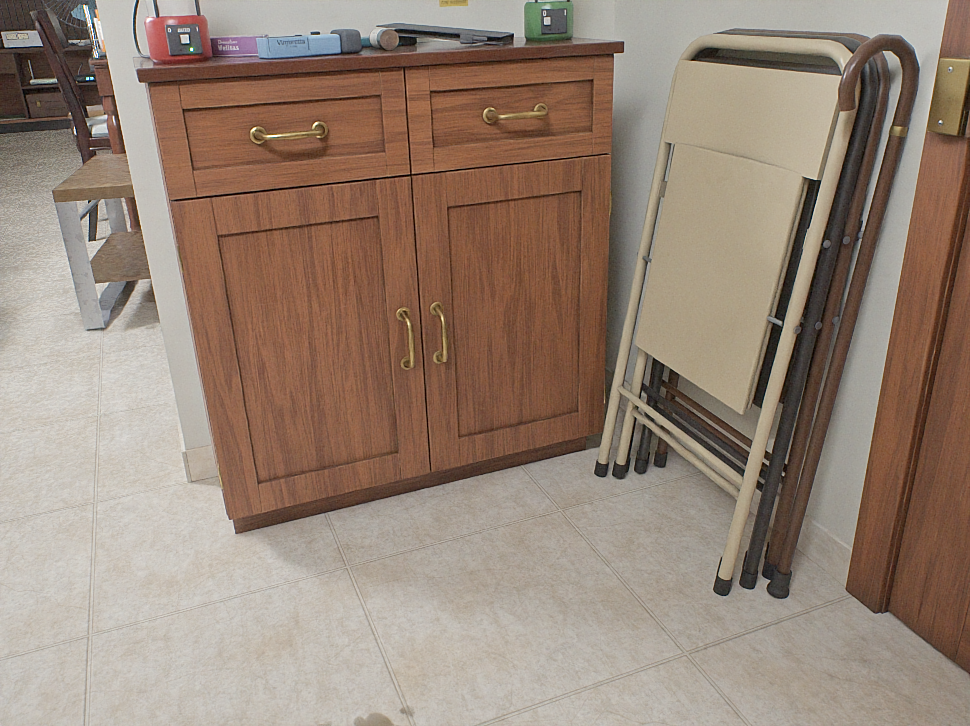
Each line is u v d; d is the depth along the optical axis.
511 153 1.469
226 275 1.365
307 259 1.406
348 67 1.301
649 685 1.225
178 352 1.676
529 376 1.664
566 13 1.514
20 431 2.011
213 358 1.398
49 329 2.637
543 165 1.501
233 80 1.256
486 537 1.568
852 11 1.196
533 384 1.675
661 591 1.414
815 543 1.460
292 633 1.346
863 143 1.155
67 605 1.424
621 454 1.712
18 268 3.259
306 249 1.400
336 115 1.339
